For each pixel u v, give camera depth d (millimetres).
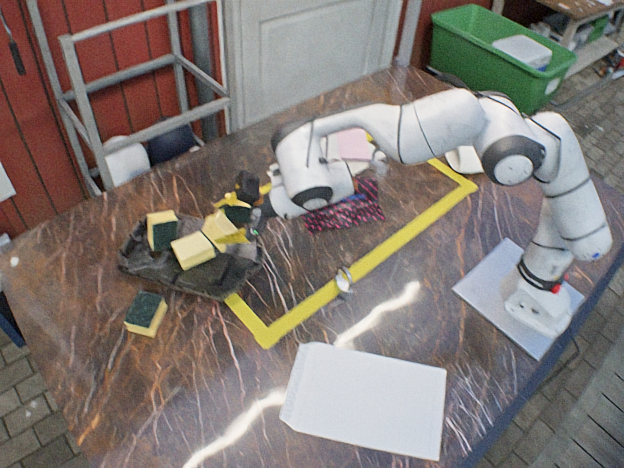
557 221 942
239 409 993
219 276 1228
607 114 3445
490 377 1076
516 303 1184
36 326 1084
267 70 2328
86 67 1661
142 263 1217
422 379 1067
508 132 768
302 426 975
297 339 1123
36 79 1545
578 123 3290
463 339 1146
